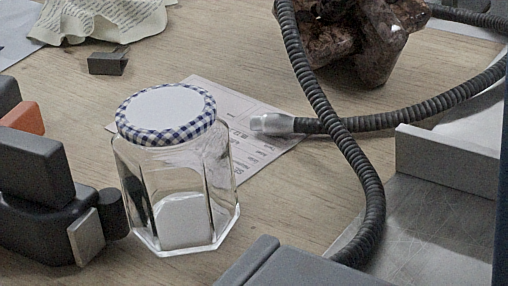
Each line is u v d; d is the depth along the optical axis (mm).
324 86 788
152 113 590
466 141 616
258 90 793
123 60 849
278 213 651
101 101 802
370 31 736
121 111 594
